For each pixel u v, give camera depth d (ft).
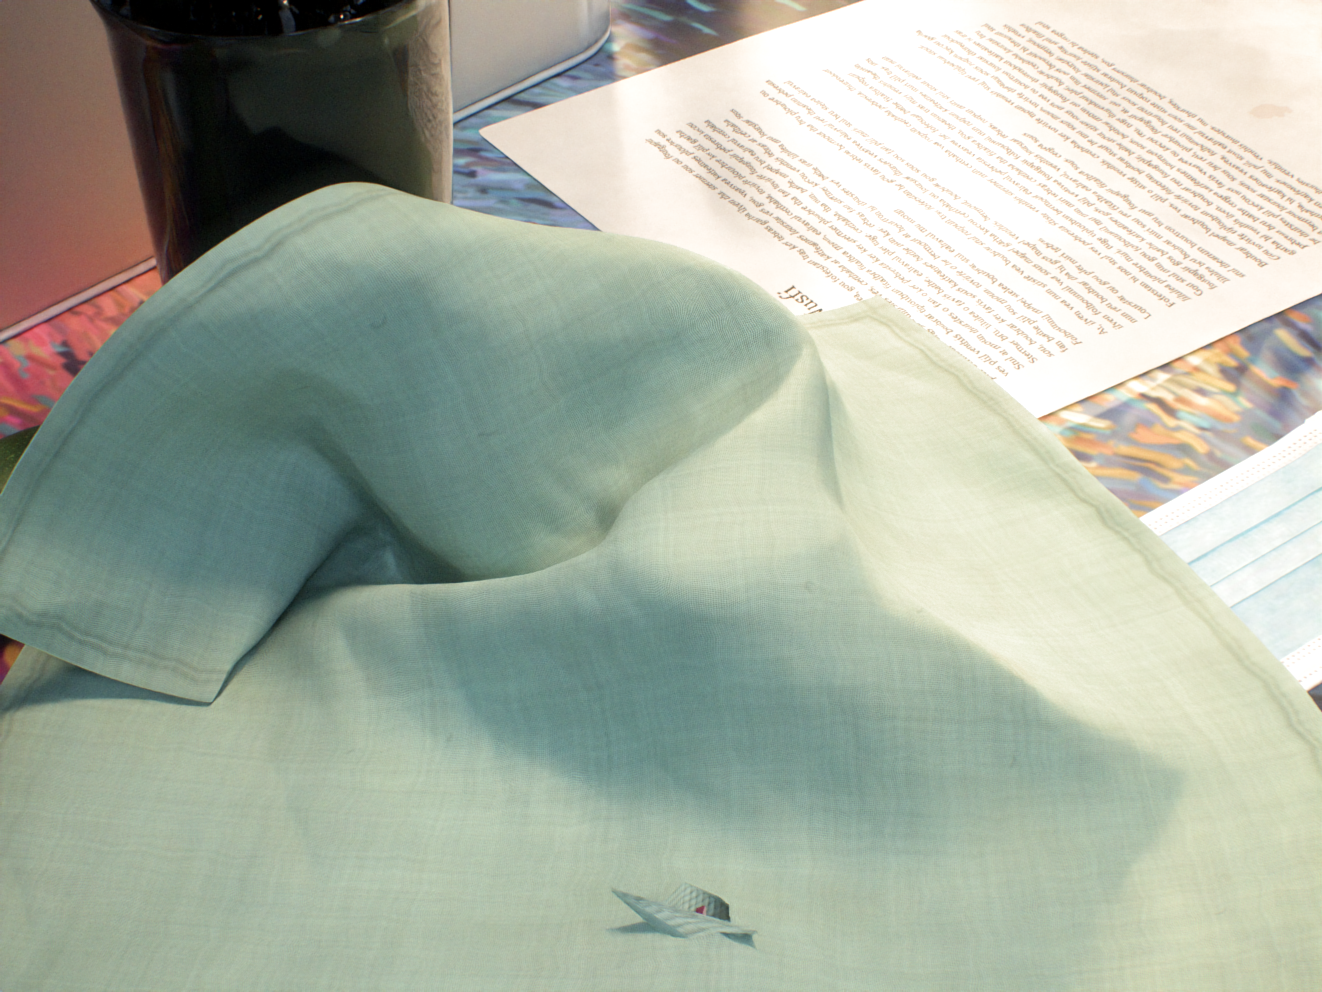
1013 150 2.674
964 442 2.292
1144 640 2.077
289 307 1.974
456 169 2.675
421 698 2.017
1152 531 2.185
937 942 1.852
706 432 2.037
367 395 2.030
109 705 2.066
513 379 2.011
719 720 1.905
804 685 1.885
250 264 1.968
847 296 2.476
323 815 1.964
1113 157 2.659
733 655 1.887
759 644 1.882
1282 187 2.606
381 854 1.933
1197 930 1.852
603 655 1.927
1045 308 2.452
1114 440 2.300
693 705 1.909
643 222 2.585
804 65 2.816
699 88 2.784
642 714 1.930
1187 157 2.656
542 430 2.039
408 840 1.944
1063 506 2.220
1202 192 2.604
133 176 2.484
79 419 1.998
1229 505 2.217
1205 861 1.903
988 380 2.363
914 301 2.466
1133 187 2.614
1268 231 2.544
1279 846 1.912
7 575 2.015
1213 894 1.878
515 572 2.080
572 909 1.878
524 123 2.739
